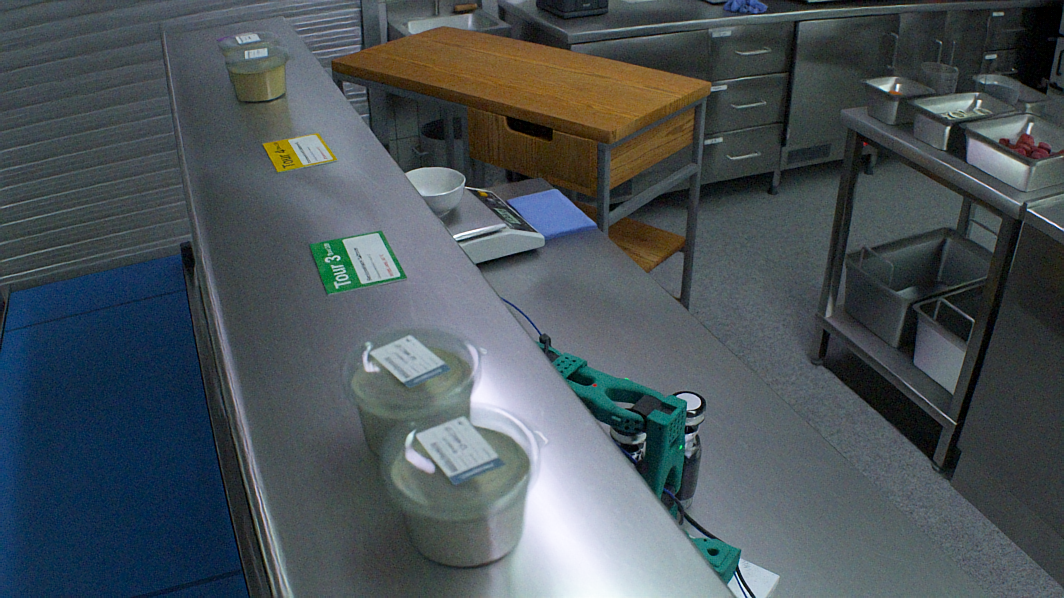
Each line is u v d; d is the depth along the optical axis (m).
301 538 0.523
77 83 3.123
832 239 2.729
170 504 1.225
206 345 1.563
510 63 2.593
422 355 0.582
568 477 0.571
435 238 0.851
